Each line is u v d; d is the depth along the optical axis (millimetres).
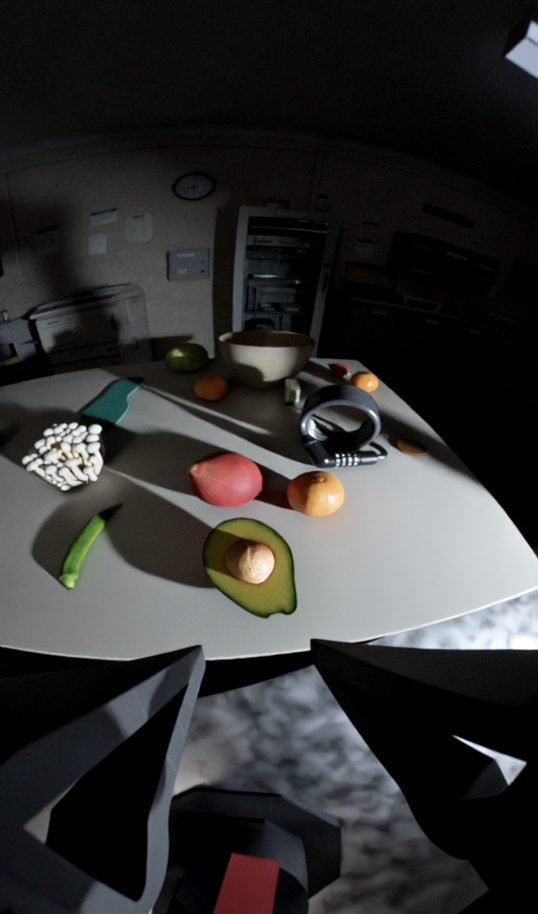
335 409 502
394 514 326
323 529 300
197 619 212
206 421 433
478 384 2407
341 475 367
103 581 222
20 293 1177
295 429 437
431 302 1802
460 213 1193
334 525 306
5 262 861
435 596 249
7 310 1248
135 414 436
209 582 240
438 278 1677
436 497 355
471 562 283
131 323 1504
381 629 222
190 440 392
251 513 306
